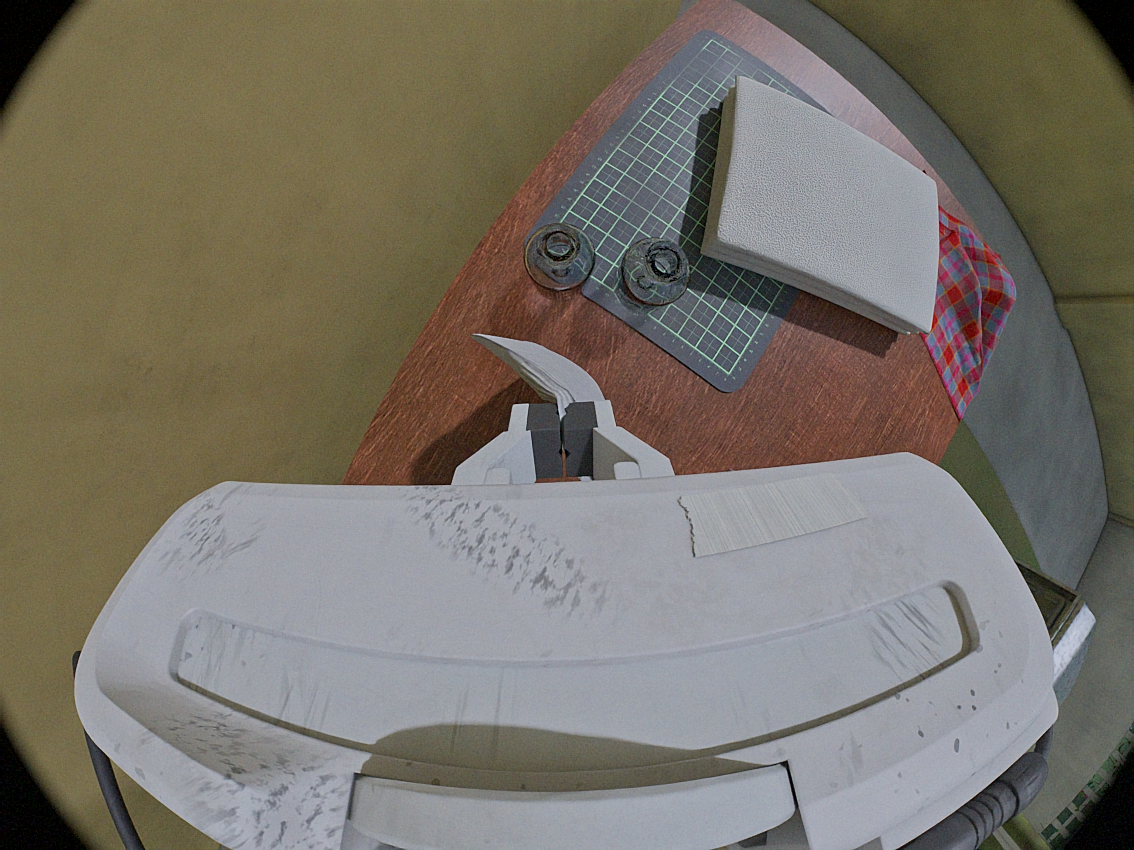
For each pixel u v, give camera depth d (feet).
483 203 1.795
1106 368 3.156
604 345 1.413
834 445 1.481
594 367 1.424
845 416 1.462
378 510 0.230
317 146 0.678
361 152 0.833
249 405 1.007
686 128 1.272
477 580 0.190
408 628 0.164
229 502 0.228
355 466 1.473
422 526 0.220
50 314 0.242
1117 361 2.761
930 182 1.100
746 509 0.222
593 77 1.735
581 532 0.216
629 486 0.249
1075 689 3.208
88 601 0.440
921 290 1.178
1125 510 3.814
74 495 0.388
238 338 0.817
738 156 1.110
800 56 1.193
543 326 1.400
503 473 0.299
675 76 1.229
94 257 0.296
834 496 0.223
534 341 1.408
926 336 1.405
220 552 0.188
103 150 0.209
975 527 0.179
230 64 0.325
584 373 0.634
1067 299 3.400
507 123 1.409
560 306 1.390
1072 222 2.372
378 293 1.444
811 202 1.131
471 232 1.910
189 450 0.790
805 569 0.182
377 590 0.181
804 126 1.080
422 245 1.532
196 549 0.186
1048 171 2.231
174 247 0.473
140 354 0.503
